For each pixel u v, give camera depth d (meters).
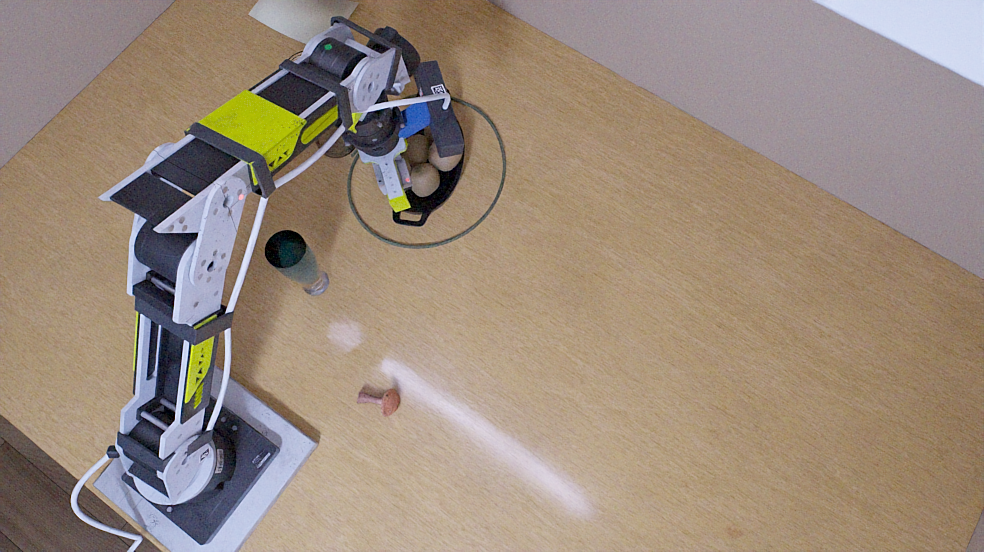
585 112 0.978
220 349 0.864
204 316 0.577
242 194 0.530
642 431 0.828
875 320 0.873
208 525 0.763
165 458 0.639
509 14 1.036
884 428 0.828
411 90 0.992
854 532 0.789
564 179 0.942
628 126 0.970
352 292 0.889
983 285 0.889
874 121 0.781
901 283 0.890
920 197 0.837
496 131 0.962
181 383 0.604
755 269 0.897
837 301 0.882
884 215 0.904
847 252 0.905
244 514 0.781
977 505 0.798
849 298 0.883
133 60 1.011
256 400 0.824
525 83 0.995
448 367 0.855
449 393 0.844
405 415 0.835
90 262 0.904
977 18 0.061
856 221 0.920
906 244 0.908
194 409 0.638
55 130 0.971
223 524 0.775
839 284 0.890
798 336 0.867
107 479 0.794
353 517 0.796
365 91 0.636
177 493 0.692
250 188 0.543
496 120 0.974
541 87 0.993
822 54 0.746
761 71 0.822
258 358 0.860
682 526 0.792
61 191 0.939
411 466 0.815
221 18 1.036
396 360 0.858
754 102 0.874
